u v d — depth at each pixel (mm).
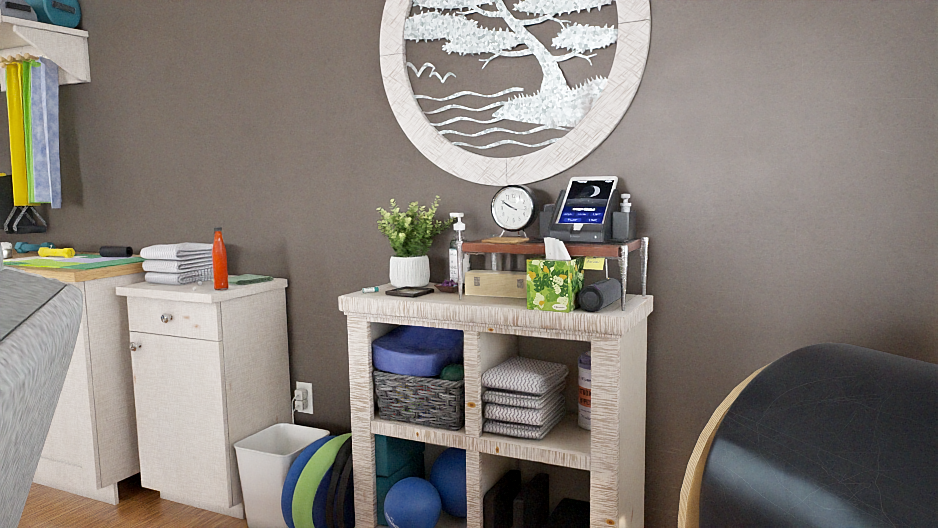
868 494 777
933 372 880
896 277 1745
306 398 2616
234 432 2386
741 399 992
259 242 2632
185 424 2422
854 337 1802
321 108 2436
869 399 860
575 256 1839
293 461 2290
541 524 2059
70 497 2649
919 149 1692
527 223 1999
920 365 912
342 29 2360
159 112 2776
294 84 2474
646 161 1976
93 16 2873
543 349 2141
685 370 1999
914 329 1741
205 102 2665
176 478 2476
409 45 2258
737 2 1826
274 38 2488
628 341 1810
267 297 2502
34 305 753
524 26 2084
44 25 2732
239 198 2648
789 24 1780
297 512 2125
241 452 2338
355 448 2114
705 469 992
